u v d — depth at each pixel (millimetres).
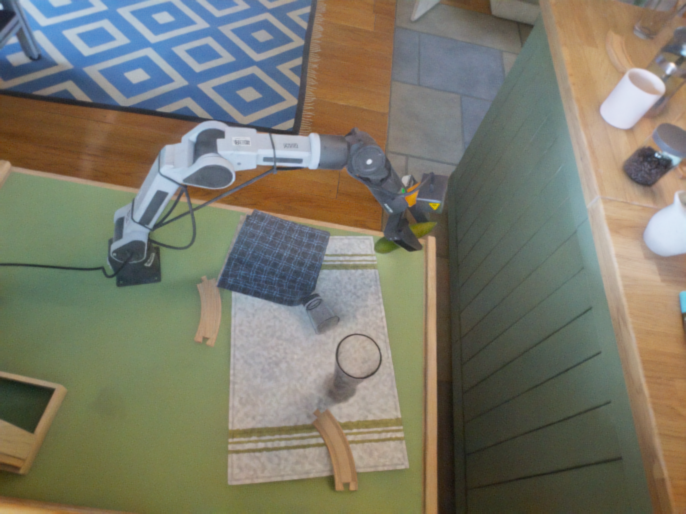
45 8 2195
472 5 2844
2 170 1051
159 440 840
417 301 1074
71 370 875
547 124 1132
